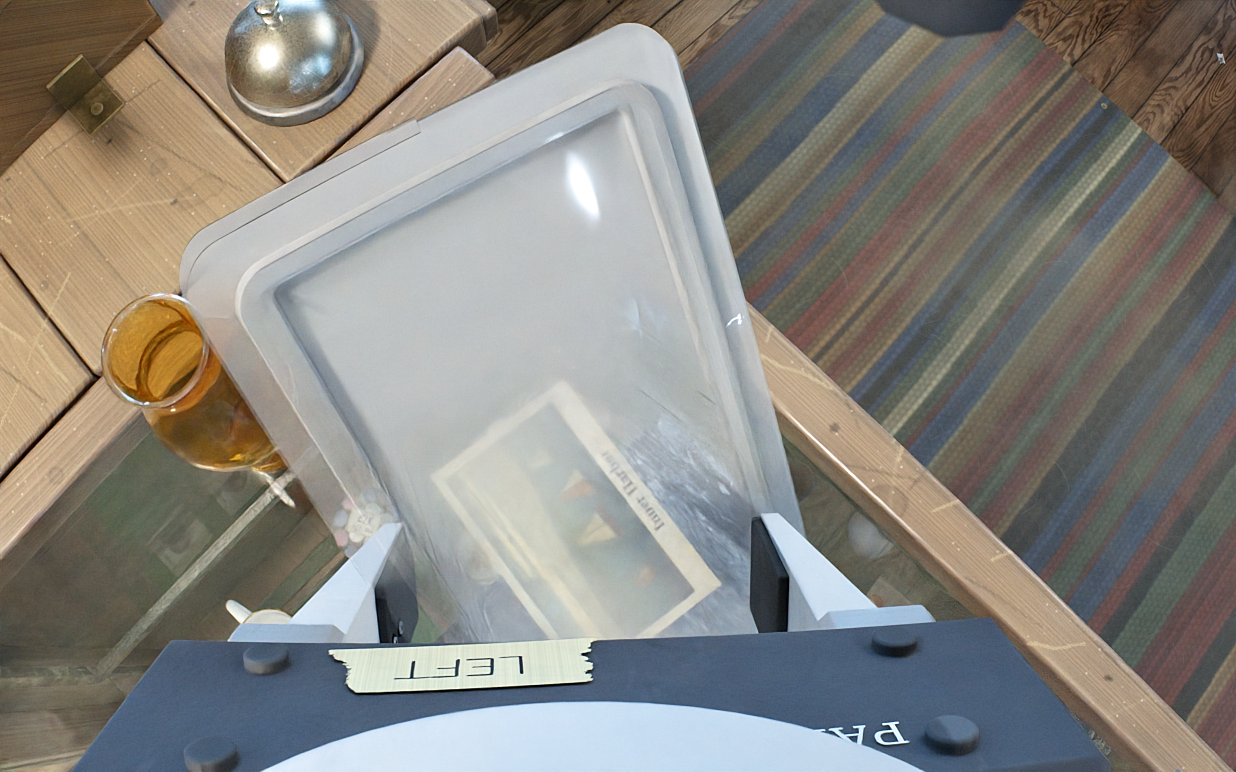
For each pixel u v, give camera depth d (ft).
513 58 5.454
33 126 2.005
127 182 2.027
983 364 5.121
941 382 5.093
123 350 1.960
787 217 5.269
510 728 0.228
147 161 2.039
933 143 5.397
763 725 0.238
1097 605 4.852
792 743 0.233
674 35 5.514
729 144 5.354
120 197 2.019
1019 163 5.390
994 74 5.514
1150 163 5.427
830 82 5.460
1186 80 5.589
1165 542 4.933
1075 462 5.018
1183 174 5.421
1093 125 5.466
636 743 0.222
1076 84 5.524
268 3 1.863
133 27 2.045
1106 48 5.611
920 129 5.414
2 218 2.003
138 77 2.085
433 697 0.406
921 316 5.169
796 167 5.335
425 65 2.108
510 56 5.457
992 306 5.194
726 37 5.504
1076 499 4.974
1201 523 4.960
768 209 5.276
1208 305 5.241
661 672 0.427
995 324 5.172
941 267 5.234
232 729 0.376
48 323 1.953
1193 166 5.454
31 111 1.969
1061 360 5.139
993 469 4.998
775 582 0.625
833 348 5.116
